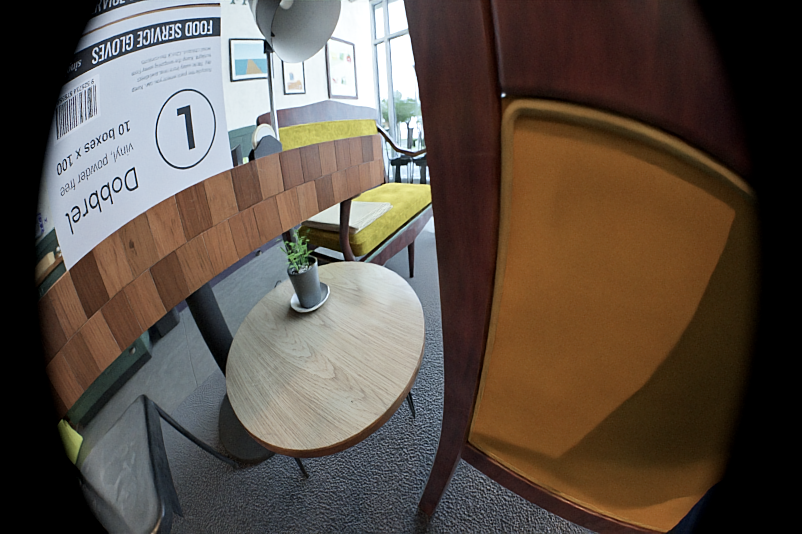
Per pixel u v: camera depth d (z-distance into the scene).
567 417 0.143
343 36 2.290
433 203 0.143
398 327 0.501
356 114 1.482
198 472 0.409
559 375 0.133
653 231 0.052
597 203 0.073
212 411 0.635
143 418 0.174
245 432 0.579
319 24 0.608
